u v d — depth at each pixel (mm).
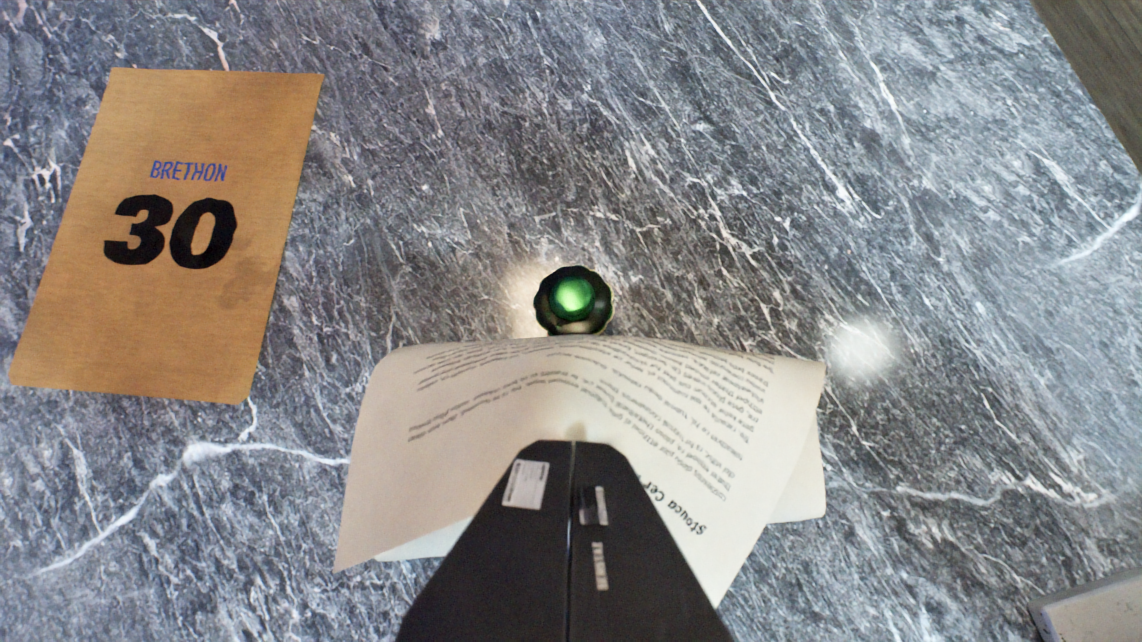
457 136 342
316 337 314
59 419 310
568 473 152
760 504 205
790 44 345
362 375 306
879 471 278
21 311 328
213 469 298
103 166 350
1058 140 318
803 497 251
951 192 314
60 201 347
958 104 328
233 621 277
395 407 234
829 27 347
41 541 293
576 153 334
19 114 366
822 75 338
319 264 325
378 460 221
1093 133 318
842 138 327
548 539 132
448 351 246
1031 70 331
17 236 342
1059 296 295
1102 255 300
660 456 190
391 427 227
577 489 146
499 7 366
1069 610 247
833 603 264
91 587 285
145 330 319
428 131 344
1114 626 245
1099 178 311
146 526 292
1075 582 260
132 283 328
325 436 299
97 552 290
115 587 285
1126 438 275
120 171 348
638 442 188
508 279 316
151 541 290
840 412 286
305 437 299
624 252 316
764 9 353
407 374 246
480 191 331
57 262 334
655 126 336
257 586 281
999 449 277
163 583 284
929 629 259
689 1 358
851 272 305
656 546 133
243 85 360
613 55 351
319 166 342
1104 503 268
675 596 121
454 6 368
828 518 274
